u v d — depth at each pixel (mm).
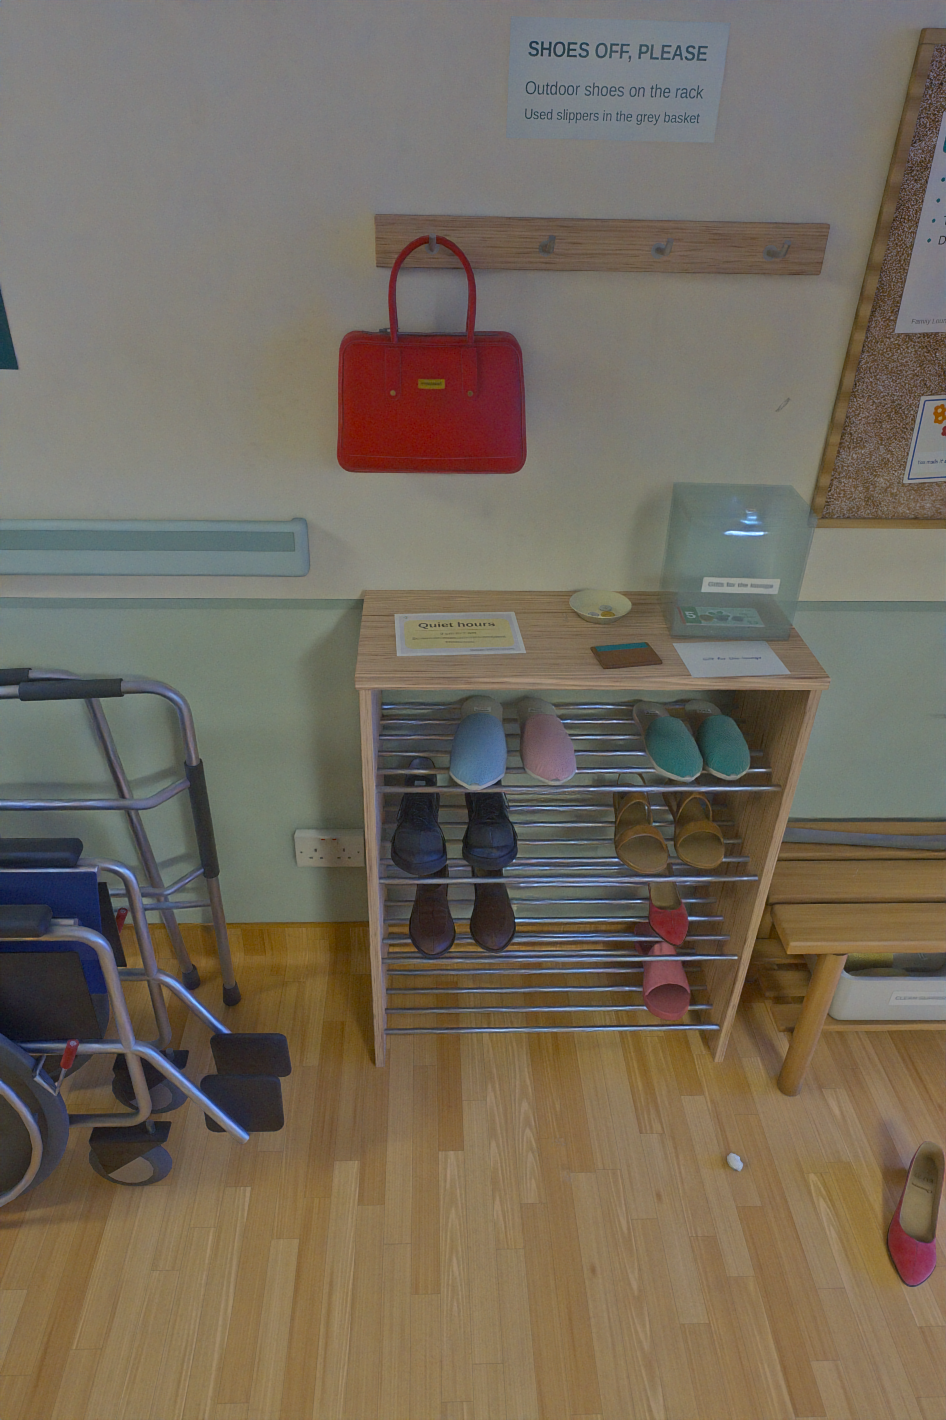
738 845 1844
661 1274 1637
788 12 1274
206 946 2195
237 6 1250
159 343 1476
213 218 1384
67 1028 1507
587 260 1416
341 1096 1917
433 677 1456
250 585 1705
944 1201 1758
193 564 1631
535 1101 1917
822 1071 1991
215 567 1635
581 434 1576
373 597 1687
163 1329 1547
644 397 1547
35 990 1457
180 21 1257
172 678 1803
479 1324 1564
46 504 1610
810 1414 1465
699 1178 1786
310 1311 1575
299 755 1911
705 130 1344
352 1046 2019
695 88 1316
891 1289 1624
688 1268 1646
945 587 1755
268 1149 1816
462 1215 1716
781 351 1514
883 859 1910
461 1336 1548
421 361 1395
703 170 1372
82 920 1513
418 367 1398
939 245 1426
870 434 1581
